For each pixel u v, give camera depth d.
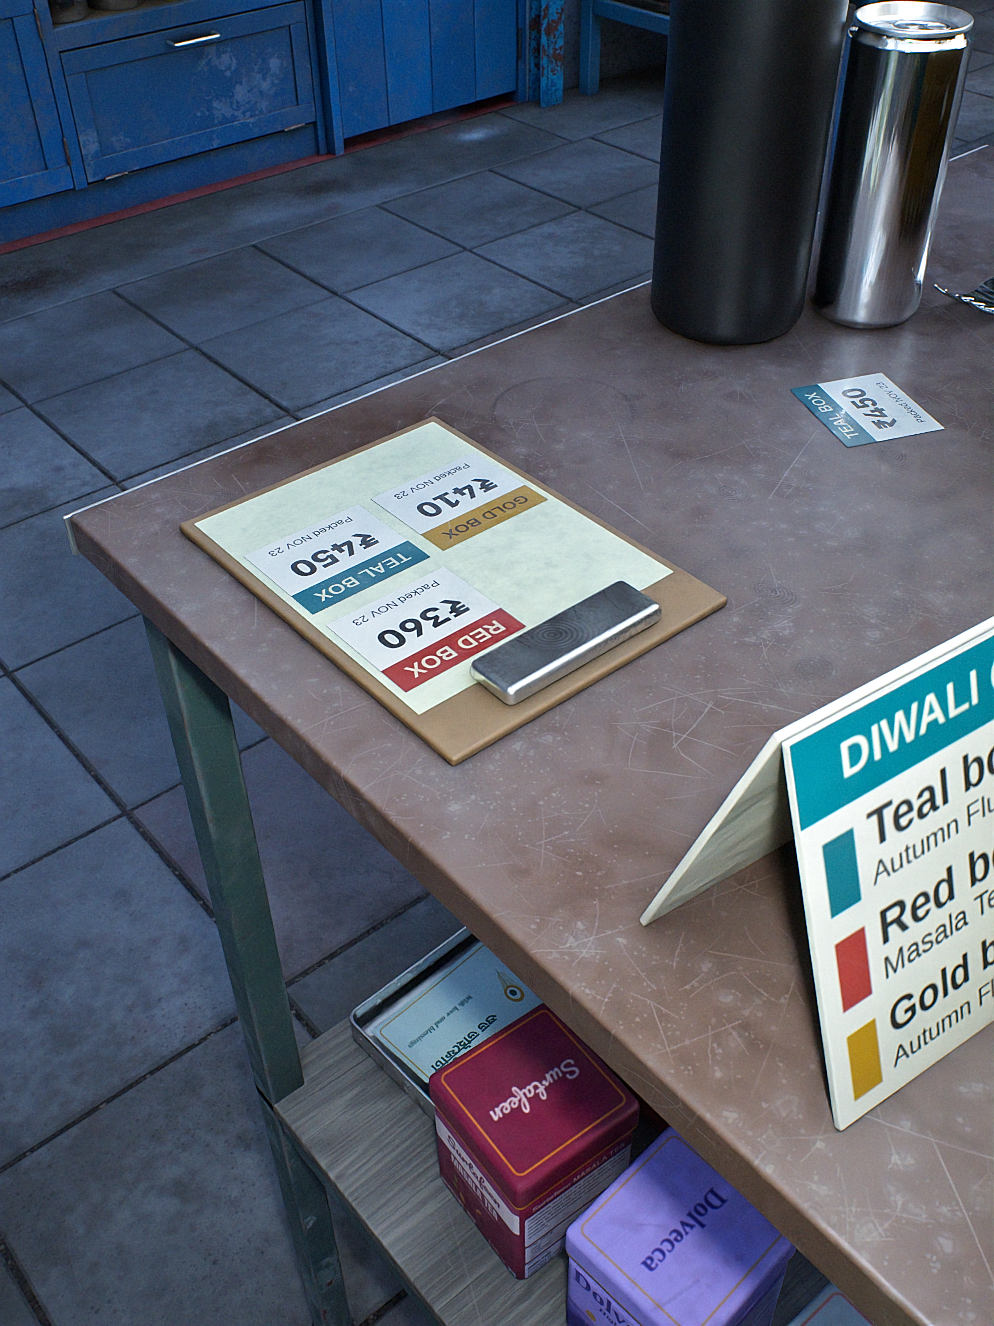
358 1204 0.704
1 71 2.400
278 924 1.287
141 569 0.488
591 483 0.528
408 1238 0.690
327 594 0.467
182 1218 1.062
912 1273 0.286
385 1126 0.739
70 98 2.500
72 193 2.605
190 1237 1.050
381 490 0.518
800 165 0.560
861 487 0.523
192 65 2.628
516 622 0.453
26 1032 1.198
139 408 2.069
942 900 0.310
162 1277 1.026
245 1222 1.058
